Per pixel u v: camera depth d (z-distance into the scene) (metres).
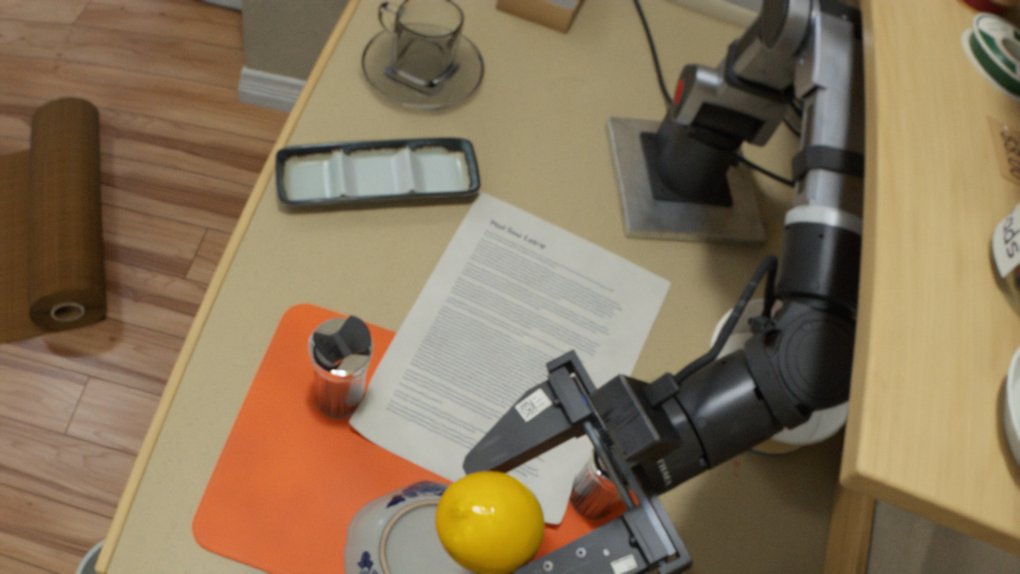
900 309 0.409
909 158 0.436
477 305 0.922
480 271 0.932
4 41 1.853
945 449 0.394
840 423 0.864
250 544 0.844
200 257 1.748
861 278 0.430
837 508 0.893
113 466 1.638
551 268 0.940
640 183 0.959
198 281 1.736
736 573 0.882
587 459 0.882
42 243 1.584
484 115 0.982
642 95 1.012
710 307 0.949
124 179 1.778
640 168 0.964
